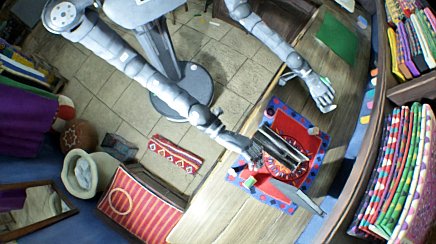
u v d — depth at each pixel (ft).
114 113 4.711
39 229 1.348
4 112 1.233
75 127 3.778
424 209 0.337
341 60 2.391
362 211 0.609
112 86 4.825
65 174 2.886
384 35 0.950
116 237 2.883
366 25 2.552
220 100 5.019
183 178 4.604
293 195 1.449
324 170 2.059
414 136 0.490
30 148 2.162
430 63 0.478
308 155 2.068
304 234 1.852
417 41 0.565
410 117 0.562
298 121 2.124
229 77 5.156
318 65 2.309
